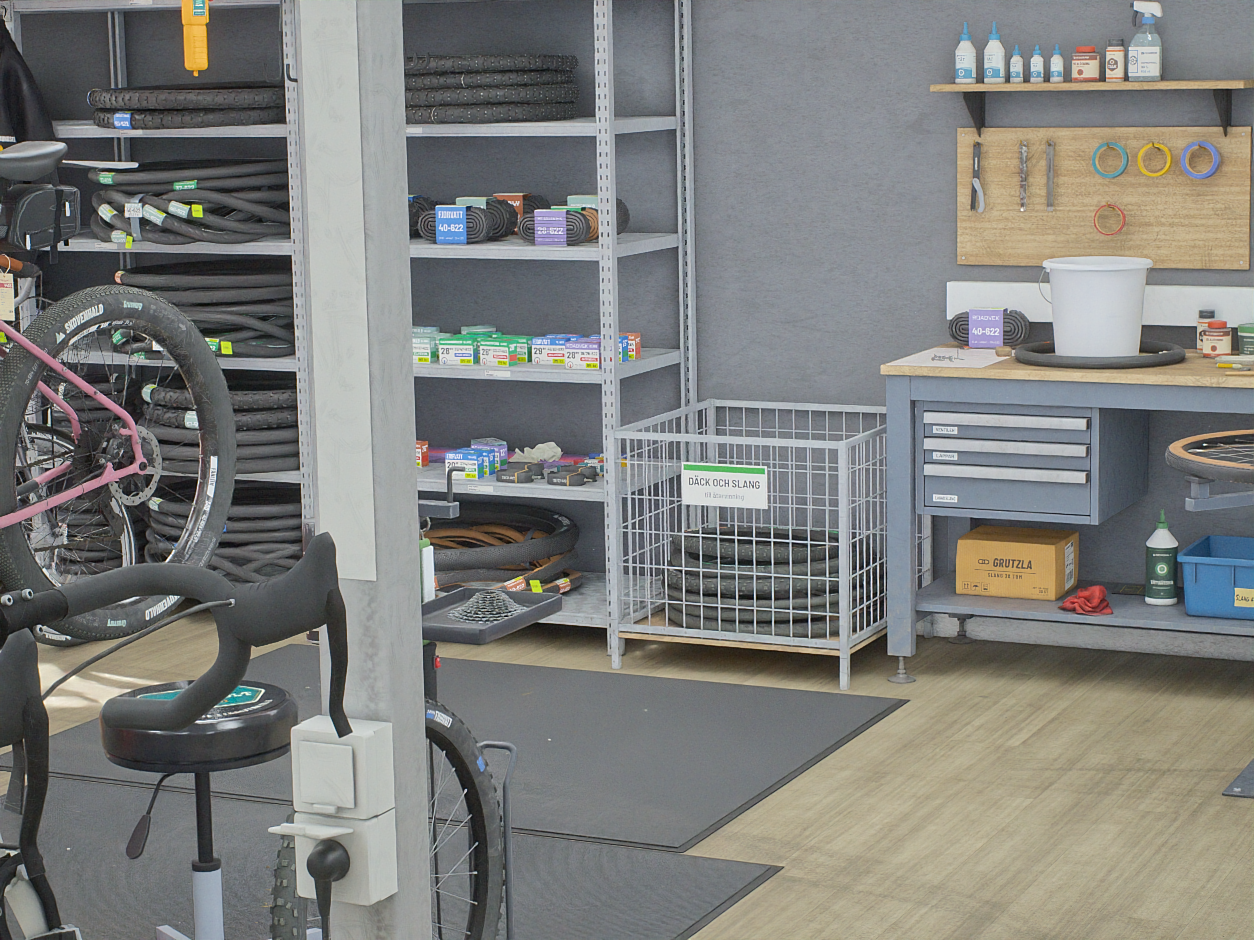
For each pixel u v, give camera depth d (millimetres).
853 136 8066
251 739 4805
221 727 4777
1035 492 7384
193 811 6431
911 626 7576
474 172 8637
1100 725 7089
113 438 5336
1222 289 7603
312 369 2542
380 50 2484
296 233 8255
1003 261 7908
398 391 2545
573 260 8532
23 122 8568
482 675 7760
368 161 2482
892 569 7567
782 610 7581
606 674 7742
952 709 7288
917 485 7527
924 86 7947
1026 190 7845
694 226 8322
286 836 4339
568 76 8101
